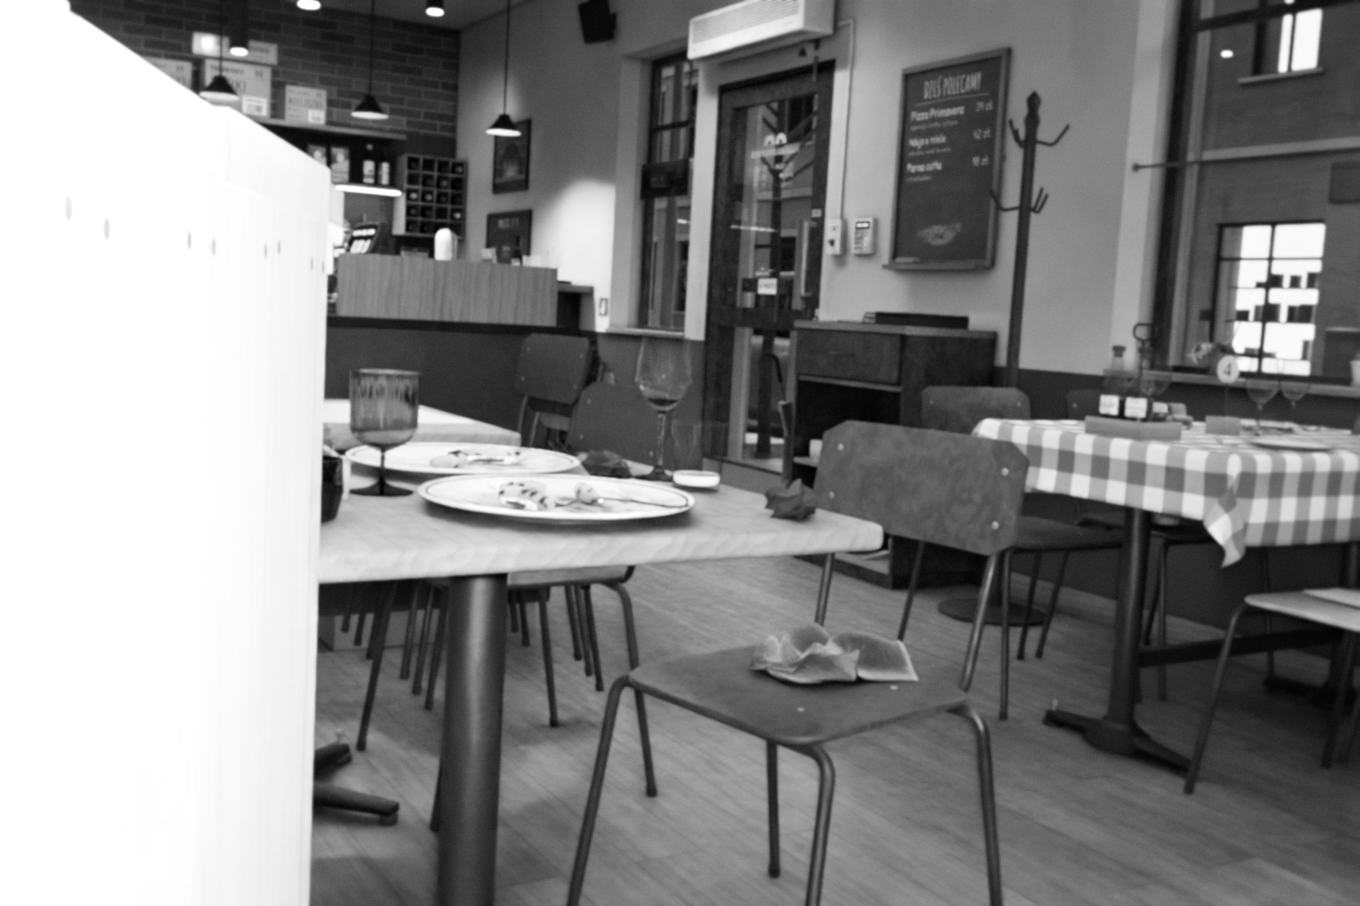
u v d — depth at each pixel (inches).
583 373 129.87
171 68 340.26
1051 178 186.46
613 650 149.28
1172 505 109.91
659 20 284.54
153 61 338.06
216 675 18.13
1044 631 156.31
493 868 64.28
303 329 23.68
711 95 266.01
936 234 206.75
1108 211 177.56
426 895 85.14
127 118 13.19
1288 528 108.92
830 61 231.42
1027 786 112.12
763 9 236.21
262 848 22.01
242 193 18.39
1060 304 185.03
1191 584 166.09
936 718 130.23
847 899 88.10
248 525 19.76
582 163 317.45
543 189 337.17
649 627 161.17
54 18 11.13
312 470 25.35
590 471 66.62
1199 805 109.88
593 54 312.22
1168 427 117.20
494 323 147.28
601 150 308.65
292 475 23.24
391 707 123.87
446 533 50.28
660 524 55.33
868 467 84.77
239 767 19.90
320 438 26.14
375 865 89.21
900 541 191.03
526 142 345.49
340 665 136.96
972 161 199.74
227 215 17.57
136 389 13.89
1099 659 157.95
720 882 89.62
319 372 25.66
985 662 153.42
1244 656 158.94
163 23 347.78
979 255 198.46
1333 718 120.55
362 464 69.54
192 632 16.70
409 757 110.62
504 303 147.50
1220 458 105.74
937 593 191.94
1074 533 140.05
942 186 205.58
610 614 166.90
